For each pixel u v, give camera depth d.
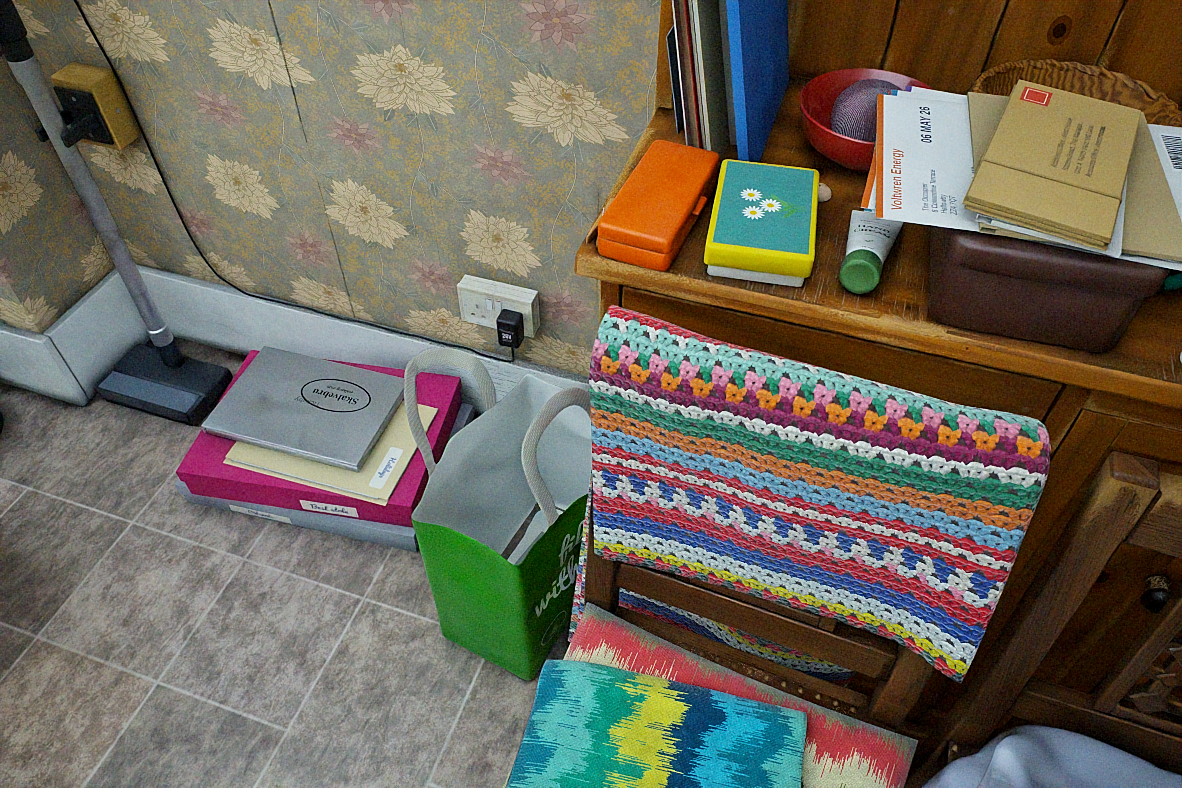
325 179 1.550
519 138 1.349
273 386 1.725
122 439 1.844
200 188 1.678
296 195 1.604
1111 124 0.788
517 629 1.353
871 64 1.052
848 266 0.797
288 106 1.458
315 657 1.513
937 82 1.042
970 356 0.782
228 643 1.530
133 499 1.739
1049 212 0.696
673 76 0.964
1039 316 0.749
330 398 1.703
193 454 1.646
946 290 0.762
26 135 1.637
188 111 1.543
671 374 0.773
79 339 1.846
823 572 0.869
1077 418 0.831
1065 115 0.797
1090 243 0.687
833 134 0.894
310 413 1.677
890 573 0.833
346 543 1.669
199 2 1.367
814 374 0.748
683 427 0.797
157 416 1.888
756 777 0.892
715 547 0.911
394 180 1.497
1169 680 0.824
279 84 1.431
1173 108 0.898
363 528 1.631
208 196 1.687
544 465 1.653
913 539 0.790
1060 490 0.902
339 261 1.695
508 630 1.371
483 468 1.515
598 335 0.792
